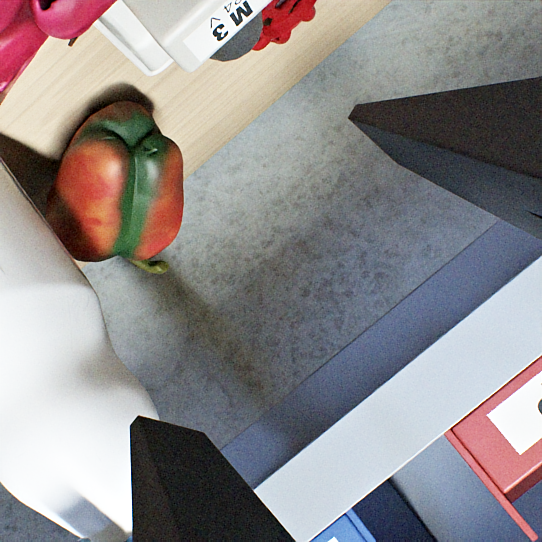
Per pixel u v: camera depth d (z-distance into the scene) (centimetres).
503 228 52.1
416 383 35.0
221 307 57.0
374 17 57.5
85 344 30.1
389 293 54.5
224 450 54.1
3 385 26.9
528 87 5.8
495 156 5.7
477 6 55.9
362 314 54.7
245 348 56.2
